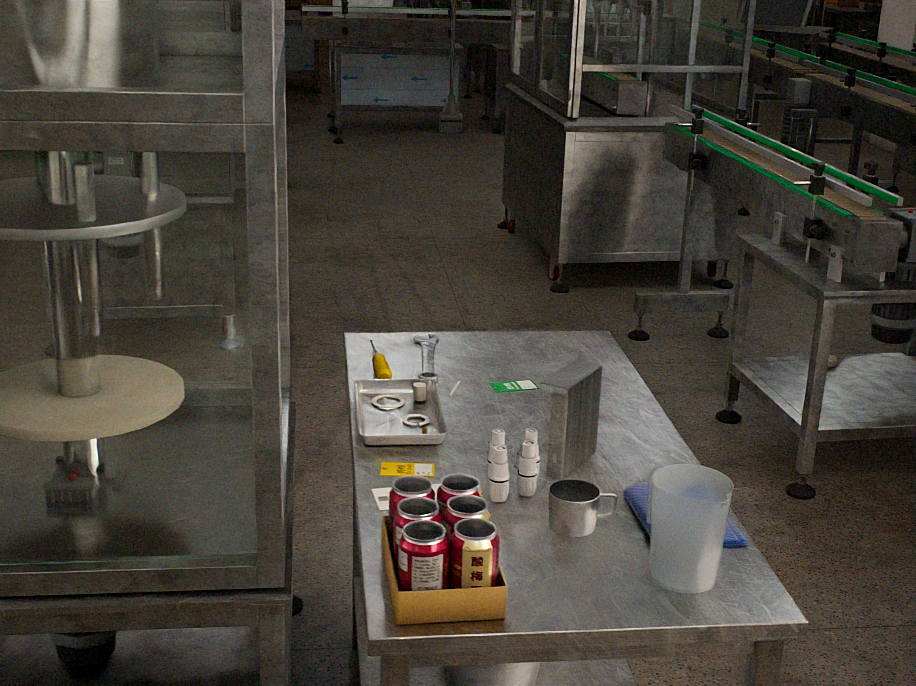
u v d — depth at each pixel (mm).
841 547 3487
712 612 1691
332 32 8753
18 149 1824
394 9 8751
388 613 1661
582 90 6006
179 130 1843
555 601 1704
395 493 1752
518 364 2569
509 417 2304
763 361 4261
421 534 1675
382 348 2632
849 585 3291
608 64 5377
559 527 1882
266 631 2153
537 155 5950
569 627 1644
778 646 1710
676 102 5941
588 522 1877
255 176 1880
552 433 2046
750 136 4469
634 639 1652
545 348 2667
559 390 2440
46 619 2094
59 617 2096
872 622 3123
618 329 5208
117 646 2600
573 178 5514
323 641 2962
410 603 1626
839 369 4212
